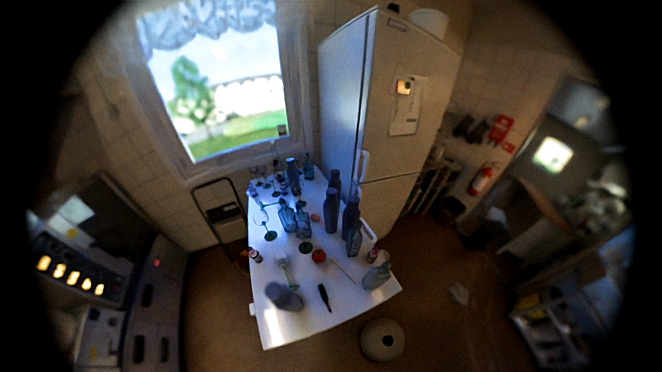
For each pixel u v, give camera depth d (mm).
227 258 1418
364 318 1075
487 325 862
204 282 1198
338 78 547
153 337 507
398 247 1559
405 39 283
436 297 1147
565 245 693
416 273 1337
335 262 605
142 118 403
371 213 1074
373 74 375
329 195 540
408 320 1035
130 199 635
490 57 543
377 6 189
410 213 1871
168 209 902
